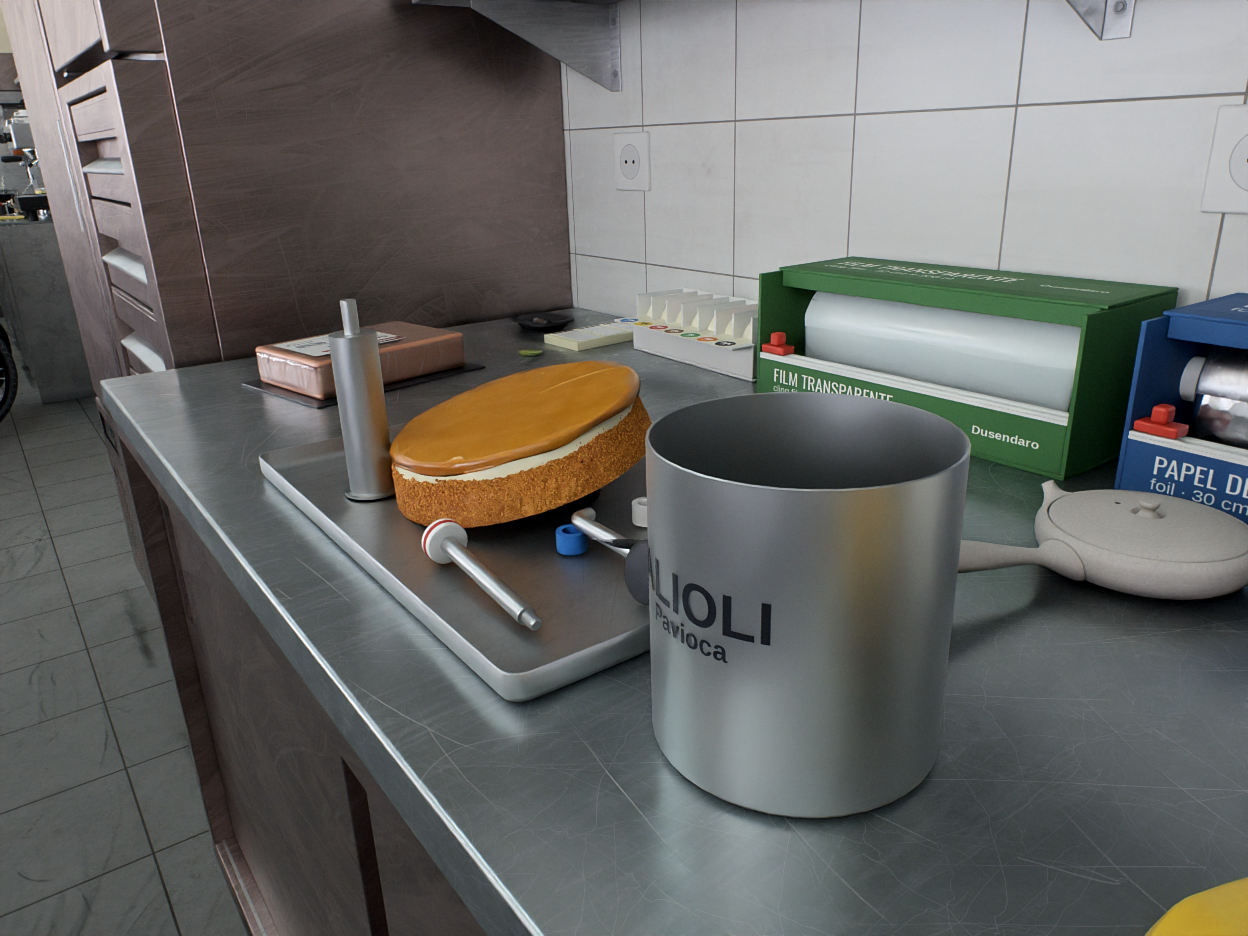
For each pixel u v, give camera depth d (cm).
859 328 92.1
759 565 34.3
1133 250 82.1
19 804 177.2
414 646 52.5
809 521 33.2
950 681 47.4
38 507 328.5
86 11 116.8
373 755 46.2
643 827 38.1
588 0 137.0
